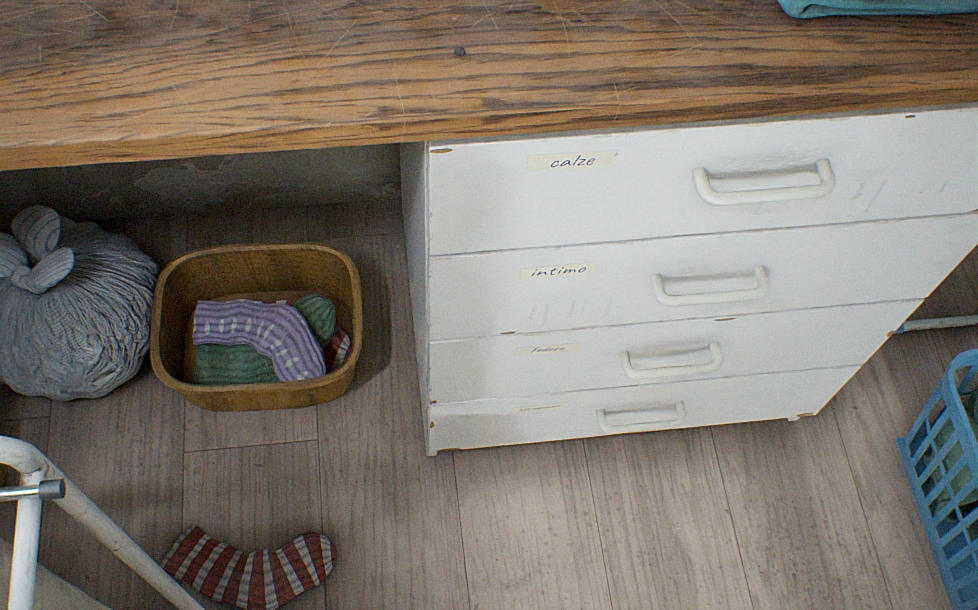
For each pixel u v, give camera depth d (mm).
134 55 754
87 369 1424
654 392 1326
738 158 853
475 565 1437
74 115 726
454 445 1422
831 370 1329
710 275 1042
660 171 857
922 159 889
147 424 1518
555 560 1445
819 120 818
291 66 755
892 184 921
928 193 943
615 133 803
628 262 996
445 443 1410
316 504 1470
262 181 1639
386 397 1553
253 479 1484
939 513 1425
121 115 728
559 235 934
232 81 746
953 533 1390
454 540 1453
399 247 1680
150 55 755
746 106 771
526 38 776
